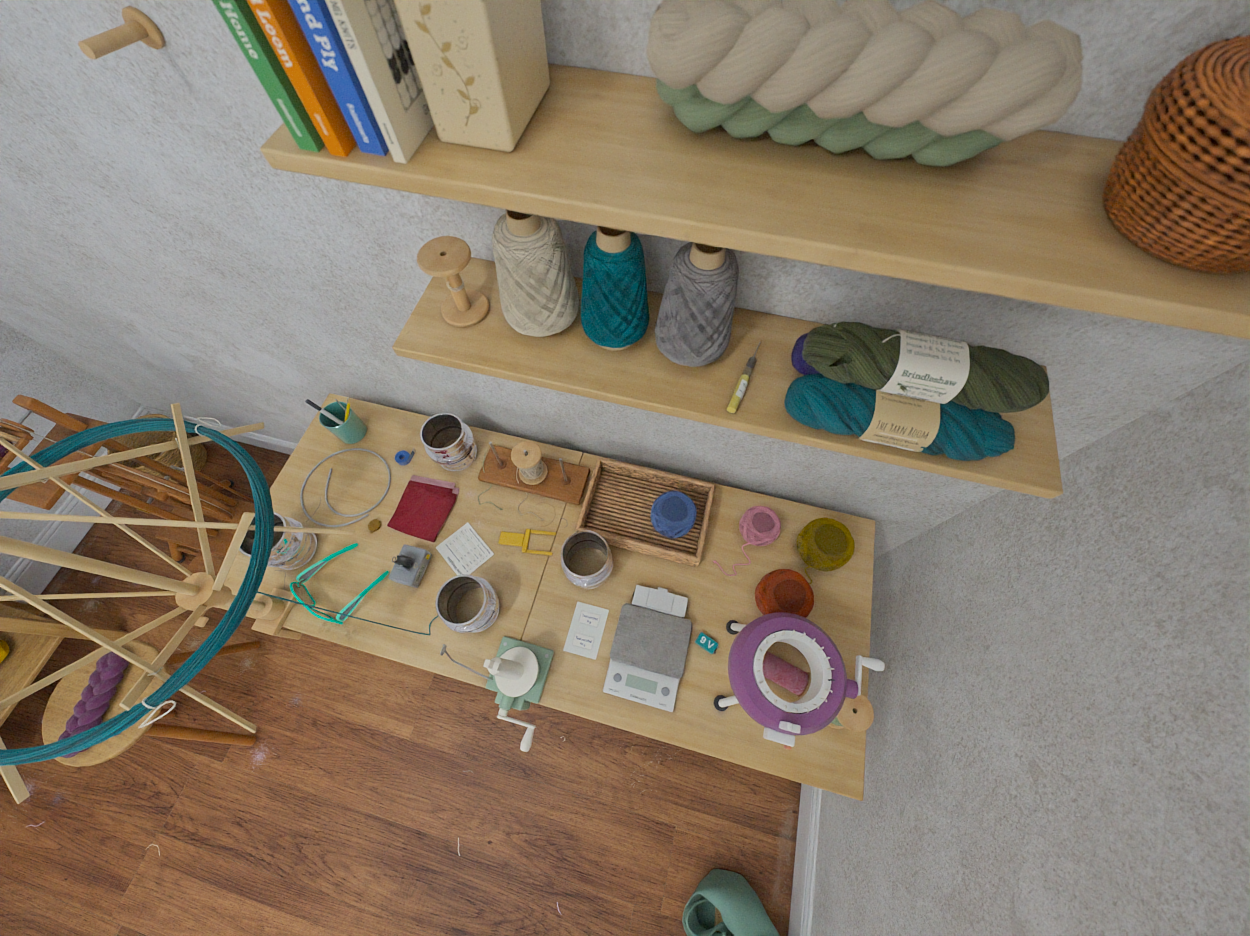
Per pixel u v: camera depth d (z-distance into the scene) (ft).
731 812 5.035
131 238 3.205
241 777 5.213
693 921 4.506
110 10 1.871
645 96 1.542
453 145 1.445
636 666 3.296
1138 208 1.176
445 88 1.302
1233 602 1.789
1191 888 1.714
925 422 1.866
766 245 1.297
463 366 2.266
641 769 5.206
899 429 1.886
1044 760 2.407
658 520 3.576
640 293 1.990
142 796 5.149
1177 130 1.055
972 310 2.057
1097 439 2.543
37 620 4.970
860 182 1.354
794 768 3.119
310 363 4.183
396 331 3.375
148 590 6.077
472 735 5.359
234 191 2.569
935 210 1.303
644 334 2.302
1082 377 2.217
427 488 3.954
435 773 5.210
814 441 2.064
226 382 5.117
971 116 1.070
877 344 1.794
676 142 1.440
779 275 2.152
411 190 1.440
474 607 3.570
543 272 1.940
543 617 3.535
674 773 5.187
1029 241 1.249
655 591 3.517
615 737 5.337
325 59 1.219
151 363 5.194
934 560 3.758
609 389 2.171
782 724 2.631
